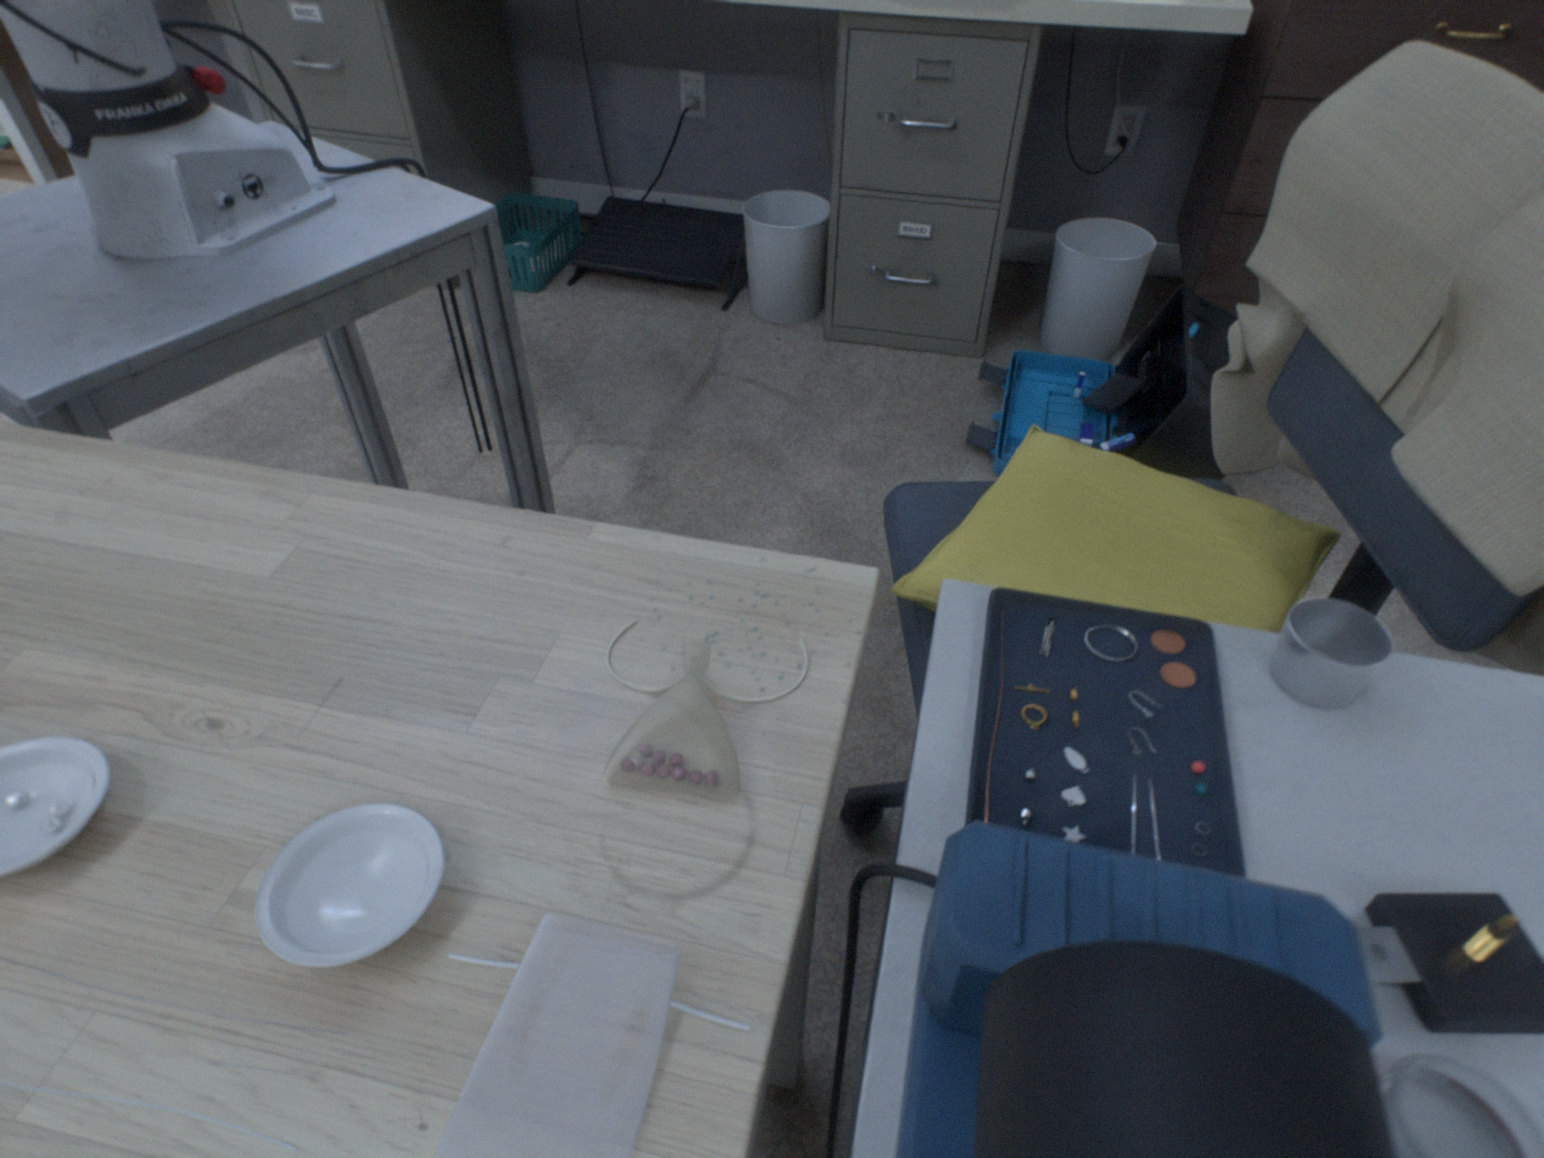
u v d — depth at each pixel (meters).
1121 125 2.304
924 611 1.034
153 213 0.915
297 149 1.145
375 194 1.057
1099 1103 0.249
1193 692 0.551
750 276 2.365
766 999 0.426
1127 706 0.543
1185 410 1.738
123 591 0.607
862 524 1.837
